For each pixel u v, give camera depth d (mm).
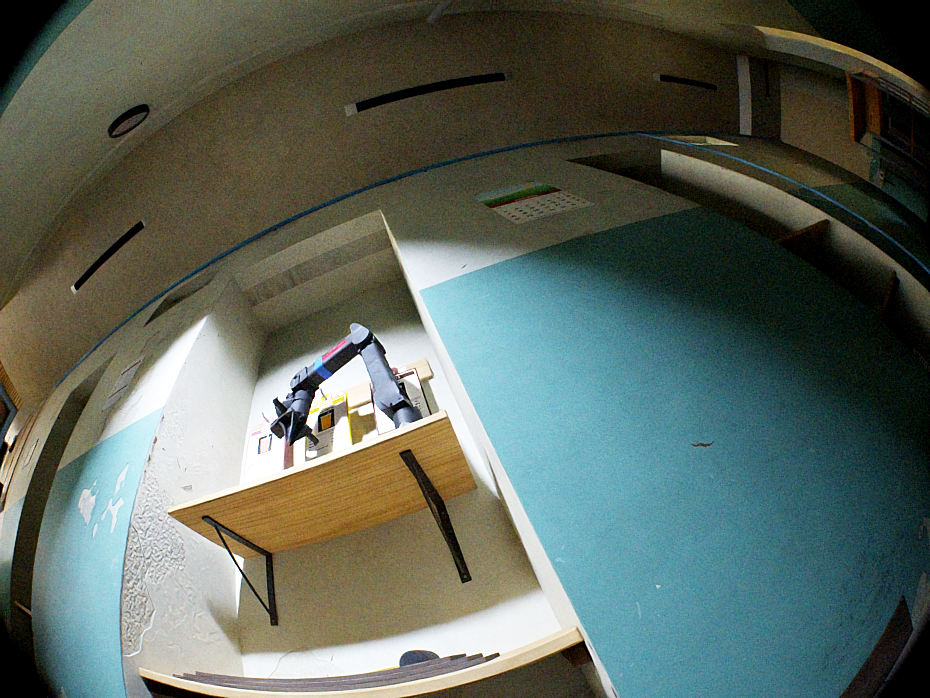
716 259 632
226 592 586
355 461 579
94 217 1233
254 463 882
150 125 1034
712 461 327
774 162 1417
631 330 526
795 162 1488
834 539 177
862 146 599
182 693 226
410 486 683
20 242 536
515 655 261
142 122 906
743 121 2374
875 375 279
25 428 1251
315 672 469
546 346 542
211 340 1032
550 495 359
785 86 1865
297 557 702
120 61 313
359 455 572
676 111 2246
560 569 293
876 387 265
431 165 1909
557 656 453
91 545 342
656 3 1033
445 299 710
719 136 2196
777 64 1718
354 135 1808
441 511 747
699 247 682
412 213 1247
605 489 347
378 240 1524
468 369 541
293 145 1702
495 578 608
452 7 1294
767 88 1955
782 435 309
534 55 1743
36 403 1488
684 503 304
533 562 512
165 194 1485
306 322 1576
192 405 810
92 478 511
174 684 190
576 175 1275
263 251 1483
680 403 401
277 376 1296
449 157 2104
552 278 688
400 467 631
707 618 201
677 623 211
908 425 177
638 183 1103
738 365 414
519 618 532
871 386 273
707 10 876
